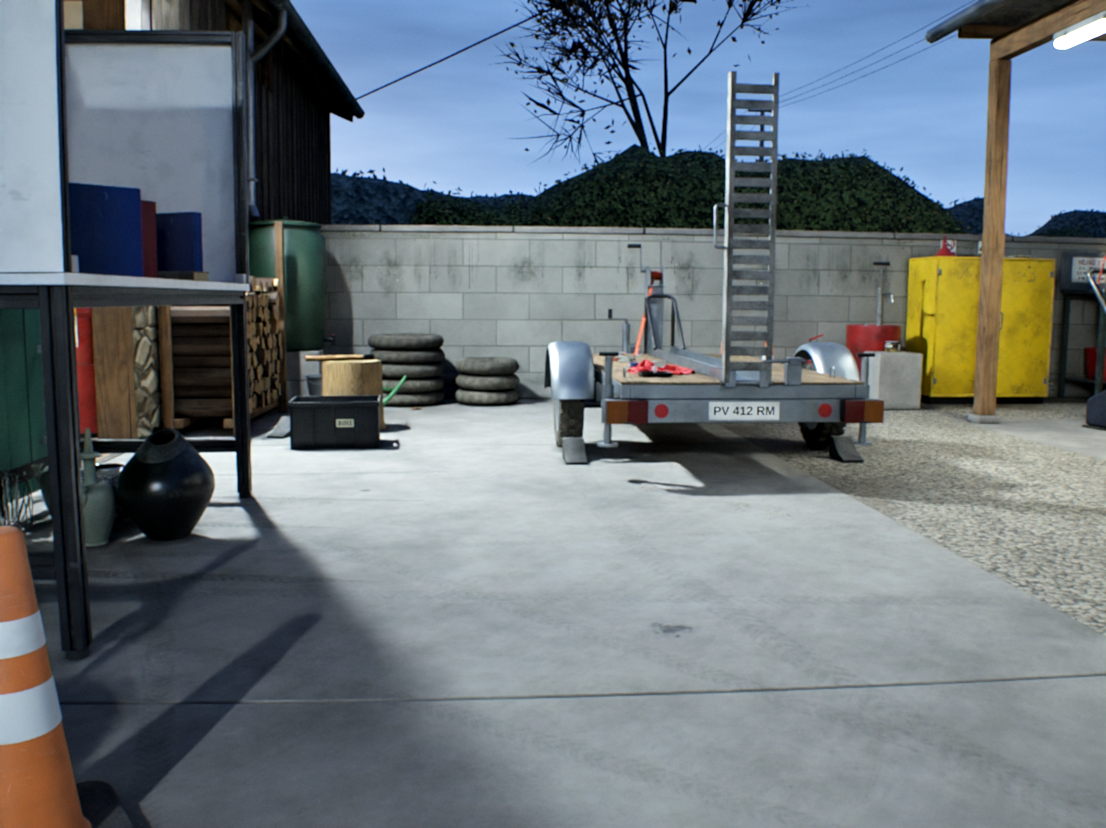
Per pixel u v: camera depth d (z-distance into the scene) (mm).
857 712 1693
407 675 1858
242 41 3318
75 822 1207
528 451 4621
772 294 3760
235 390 3443
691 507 3393
